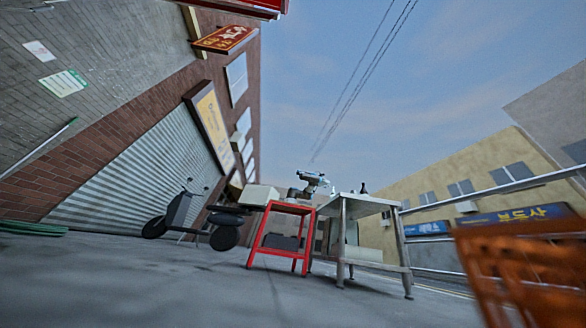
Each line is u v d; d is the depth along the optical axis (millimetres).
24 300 280
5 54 1241
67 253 704
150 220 3070
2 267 418
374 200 1245
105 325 247
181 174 3803
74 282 395
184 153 3665
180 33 2646
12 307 255
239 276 799
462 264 415
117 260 722
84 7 1554
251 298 487
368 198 1249
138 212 2931
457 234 448
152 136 2714
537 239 316
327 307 518
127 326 253
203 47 2699
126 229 2798
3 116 1315
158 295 397
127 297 358
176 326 275
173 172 3502
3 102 1296
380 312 557
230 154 6062
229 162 6226
